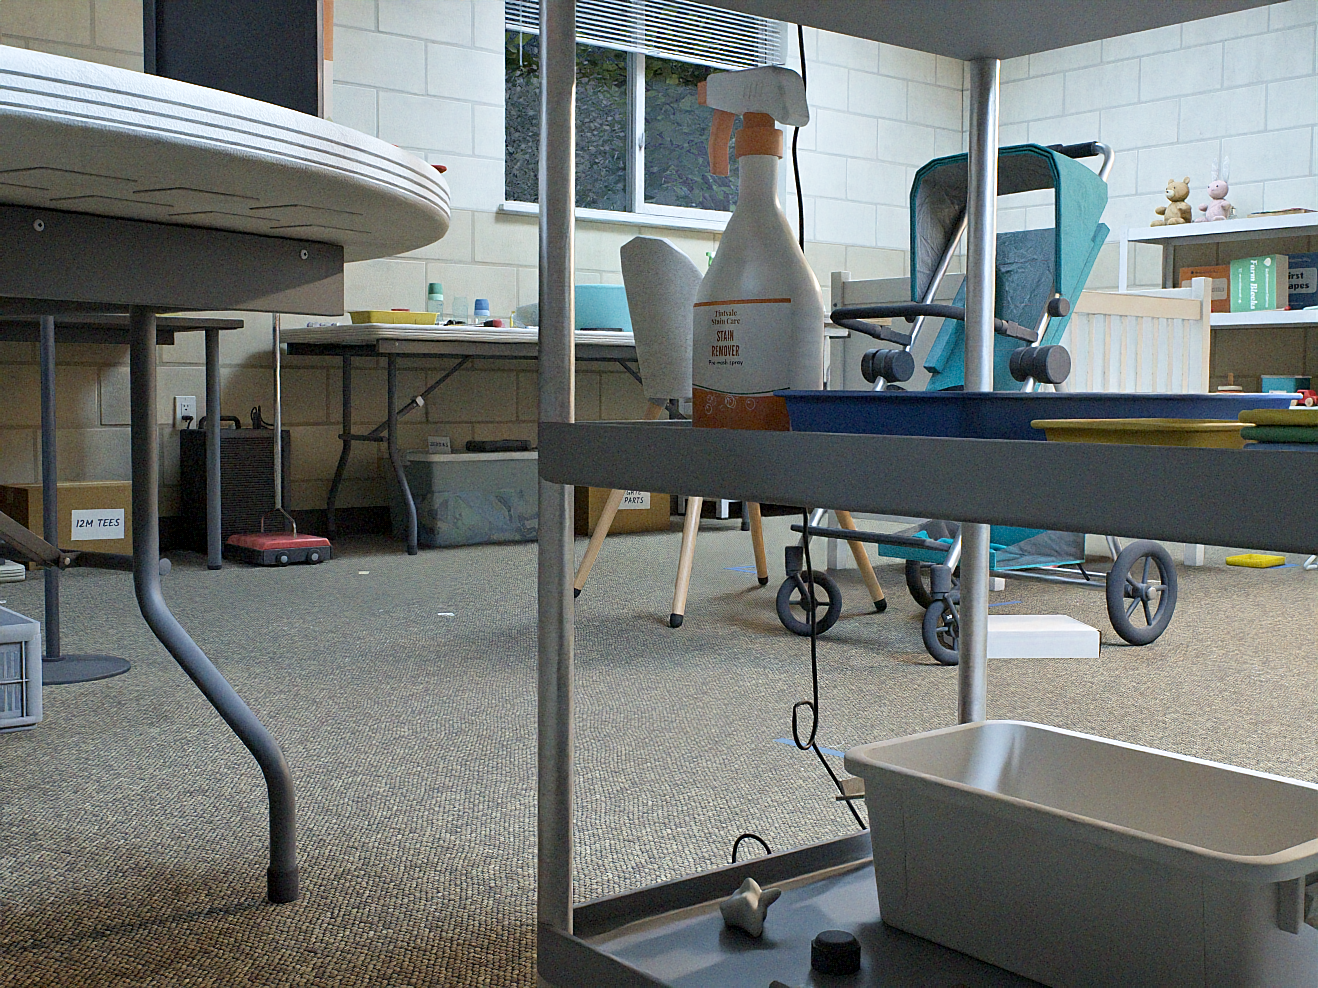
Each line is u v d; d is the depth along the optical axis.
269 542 4.507
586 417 6.146
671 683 2.784
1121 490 0.670
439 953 1.450
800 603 3.309
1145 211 6.710
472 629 3.386
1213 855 0.878
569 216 1.020
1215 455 0.634
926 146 7.345
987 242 1.296
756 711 2.547
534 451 5.420
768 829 1.866
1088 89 6.923
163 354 5.038
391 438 4.940
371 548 5.058
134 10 4.919
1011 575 3.512
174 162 1.009
